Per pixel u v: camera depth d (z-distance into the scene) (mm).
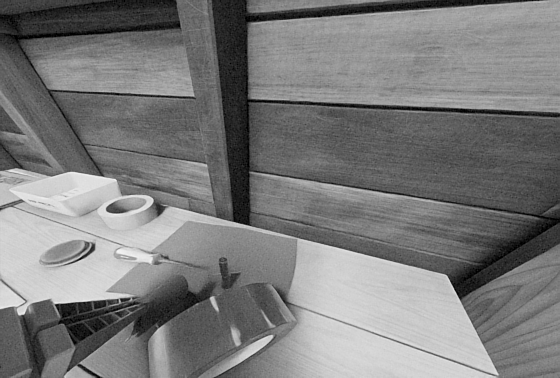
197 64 268
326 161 391
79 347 123
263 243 385
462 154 306
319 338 237
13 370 97
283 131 382
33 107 516
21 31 445
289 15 283
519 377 243
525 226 340
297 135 378
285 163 426
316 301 280
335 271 330
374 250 499
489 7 212
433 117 289
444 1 227
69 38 413
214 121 316
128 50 385
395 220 421
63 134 588
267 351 223
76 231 398
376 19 246
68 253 324
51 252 325
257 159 445
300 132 372
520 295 270
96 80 458
